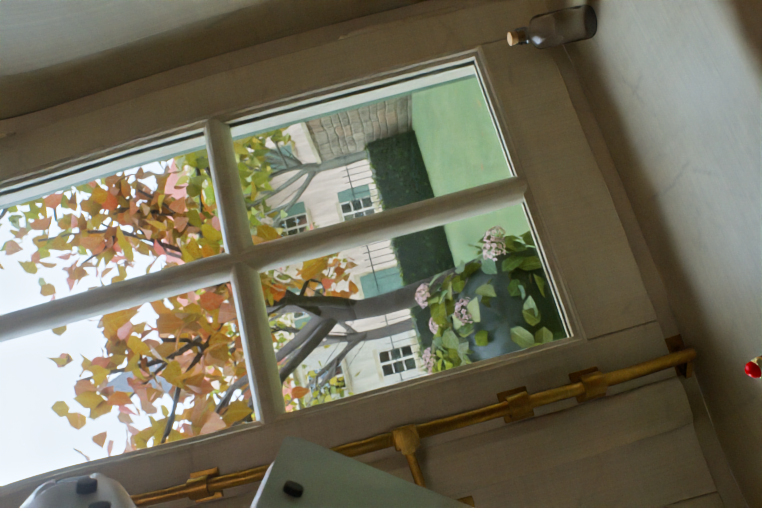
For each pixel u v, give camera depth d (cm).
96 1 54.1
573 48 64.0
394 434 50.3
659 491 50.5
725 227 44.2
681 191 49.7
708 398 53.6
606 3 53.2
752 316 43.4
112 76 66.5
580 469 51.6
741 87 38.0
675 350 54.3
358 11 67.8
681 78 44.7
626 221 59.9
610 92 58.2
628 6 49.4
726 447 52.3
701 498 50.2
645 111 52.1
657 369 51.4
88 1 53.9
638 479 51.0
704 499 50.1
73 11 54.6
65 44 58.5
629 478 51.1
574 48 63.8
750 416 47.1
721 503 50.0
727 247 44.6
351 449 51.1
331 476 12.5
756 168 38.6
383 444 51.1
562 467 51.8
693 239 49.7
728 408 50.3
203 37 64.8
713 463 52.7
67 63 61.9
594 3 55.6
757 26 36.8
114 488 10.3
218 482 50.9
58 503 9.4
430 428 51.2
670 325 56.6
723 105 40.3
